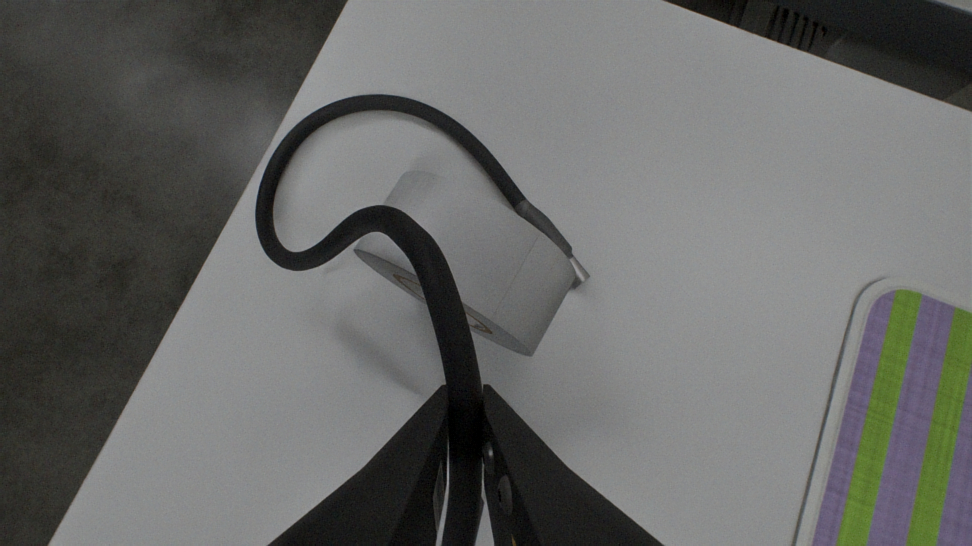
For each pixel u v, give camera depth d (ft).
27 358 3.260
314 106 0.879
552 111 0.889
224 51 3.751
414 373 0.789
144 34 3.762
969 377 0.802
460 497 0.385
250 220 0.833
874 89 0.914
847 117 0.901
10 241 3.414
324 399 0.777
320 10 3.844
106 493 0.742
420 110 0.856
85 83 3.667
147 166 3.550
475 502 0.389
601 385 0.793
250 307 0.804
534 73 0.903
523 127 0.881
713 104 0.900
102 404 3.214
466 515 0.388
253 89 3.693
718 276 0.834
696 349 0.808
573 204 0.854
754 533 0.754
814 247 0.849
